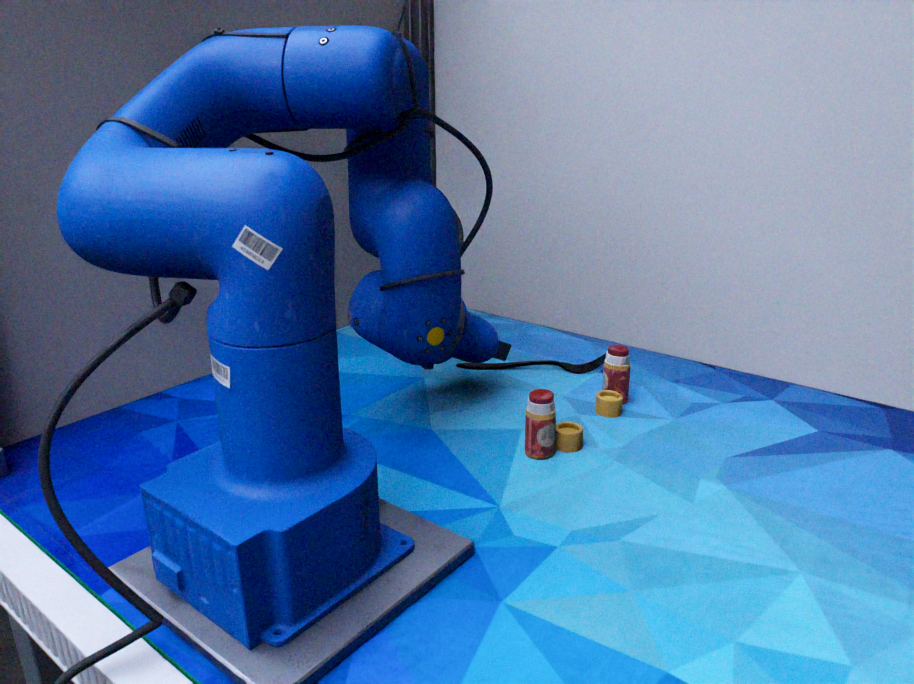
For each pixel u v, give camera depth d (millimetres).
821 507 583
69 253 700
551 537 548
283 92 555
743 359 849
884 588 488
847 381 782
